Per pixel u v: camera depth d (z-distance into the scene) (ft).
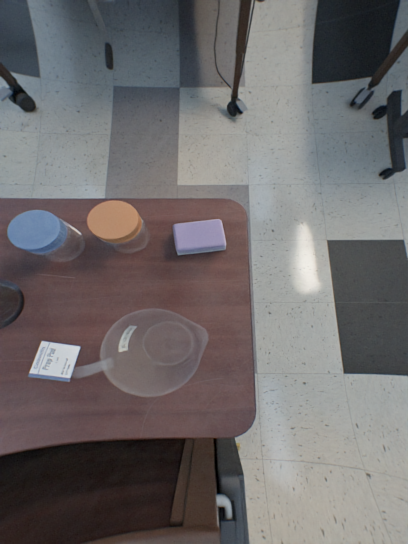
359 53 4.807
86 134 4.488
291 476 3.303
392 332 3.691
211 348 1.269
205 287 1.340
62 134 4.486
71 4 4.993
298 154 4.385
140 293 1.334
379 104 4.593
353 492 3.291
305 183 4.255
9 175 4.298
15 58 4.774
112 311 1.313
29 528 1.120
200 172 4.310
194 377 1.238
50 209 1.448
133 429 1.188
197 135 4.481
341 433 3.401
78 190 4.236
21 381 1.238
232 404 1.210
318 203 4.169
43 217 1.173
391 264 3.926
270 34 4.929
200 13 5.016
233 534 1.067
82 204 1.455
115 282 1.348
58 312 1.312
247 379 1.235
